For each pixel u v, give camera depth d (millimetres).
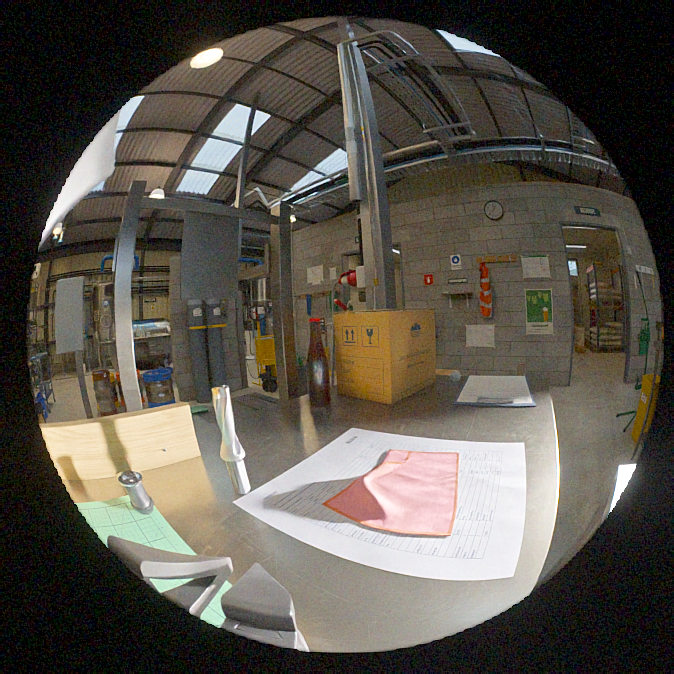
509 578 107
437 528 229
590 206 2050
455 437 462
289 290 869
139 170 4246
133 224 449
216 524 235
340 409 685
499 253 3189
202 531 214
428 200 3721
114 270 459
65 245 4009
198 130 3992
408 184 8750
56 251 3567
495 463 341
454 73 2733
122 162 3447
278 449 464
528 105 2595
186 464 371
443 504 272
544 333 2894
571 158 1836
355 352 769
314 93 4398
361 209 1184
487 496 266
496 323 3331
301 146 6323
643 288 1467
